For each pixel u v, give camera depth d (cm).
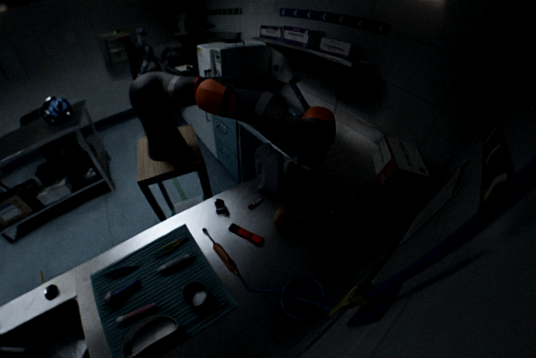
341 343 26.9
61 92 202.2
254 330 49.5
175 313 49.5
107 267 54.8
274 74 178.2
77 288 47.0
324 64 131.1
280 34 119.1
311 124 57.2
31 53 141.3
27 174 184.3
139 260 59.2
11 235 120.4
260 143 175.3
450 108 79.4
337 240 73.6
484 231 15.0
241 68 158.1
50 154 171.1
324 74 135.8
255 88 178.4
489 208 11.1
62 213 154.9
